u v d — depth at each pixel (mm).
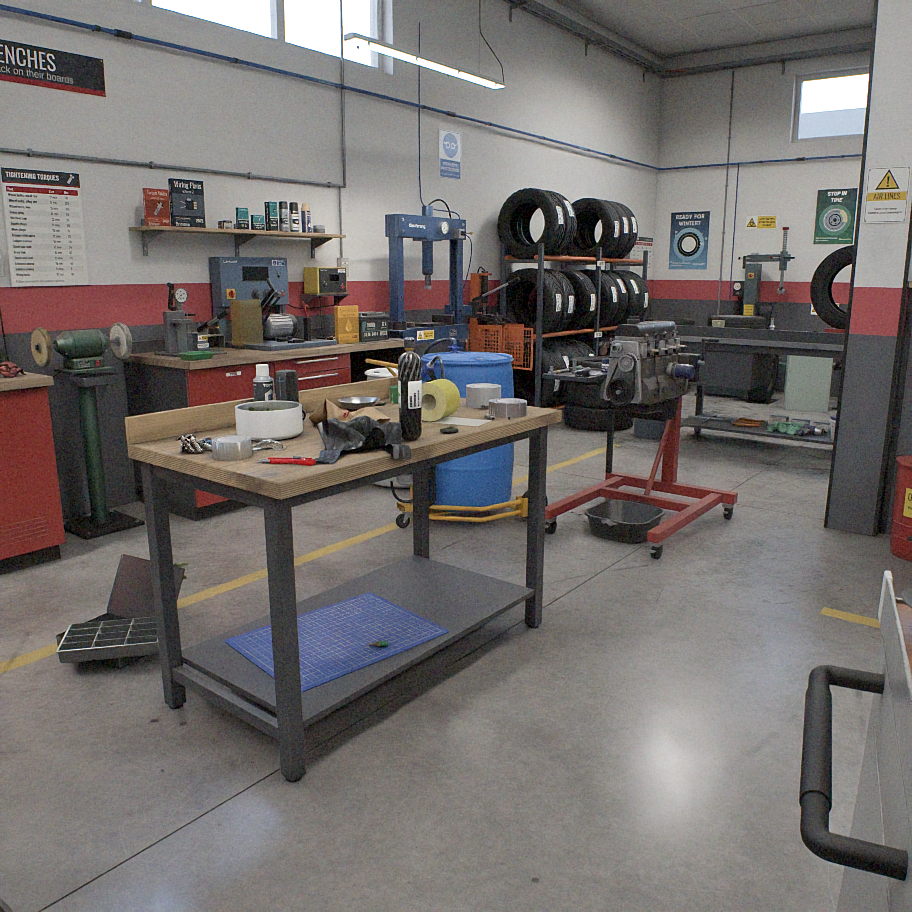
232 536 4046
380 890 1697
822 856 662
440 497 4184
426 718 2381
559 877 1735
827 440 5612
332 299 5677
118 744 2228
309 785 2058
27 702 2440
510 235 7013
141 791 2021
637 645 2853
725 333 5868
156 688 2541
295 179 5224
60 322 4146
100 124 4152
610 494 4383
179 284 4681
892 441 3963
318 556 3762
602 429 6774
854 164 8228
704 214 9347
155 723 2339
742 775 2092
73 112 4028
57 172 3997
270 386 2466
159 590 2318
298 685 2023
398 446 2126
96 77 4089
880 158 3699
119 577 3021
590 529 4095
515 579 3481
